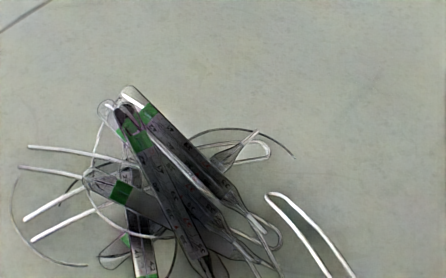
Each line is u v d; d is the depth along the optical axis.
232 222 0.386
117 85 0.445
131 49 0.468
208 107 0.440
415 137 0.441
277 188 0.404
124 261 0.363
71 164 0.401
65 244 0.366
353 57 0.485
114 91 0.442
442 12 0.532
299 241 0.382
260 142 0.420
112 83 0.446
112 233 0.374
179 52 0.471
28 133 0.413
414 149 0.434
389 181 0.415
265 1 0.516
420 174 0.421
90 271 0.357
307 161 0.420
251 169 0.411
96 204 0.385
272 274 0.367
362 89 0.465
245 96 0.450
